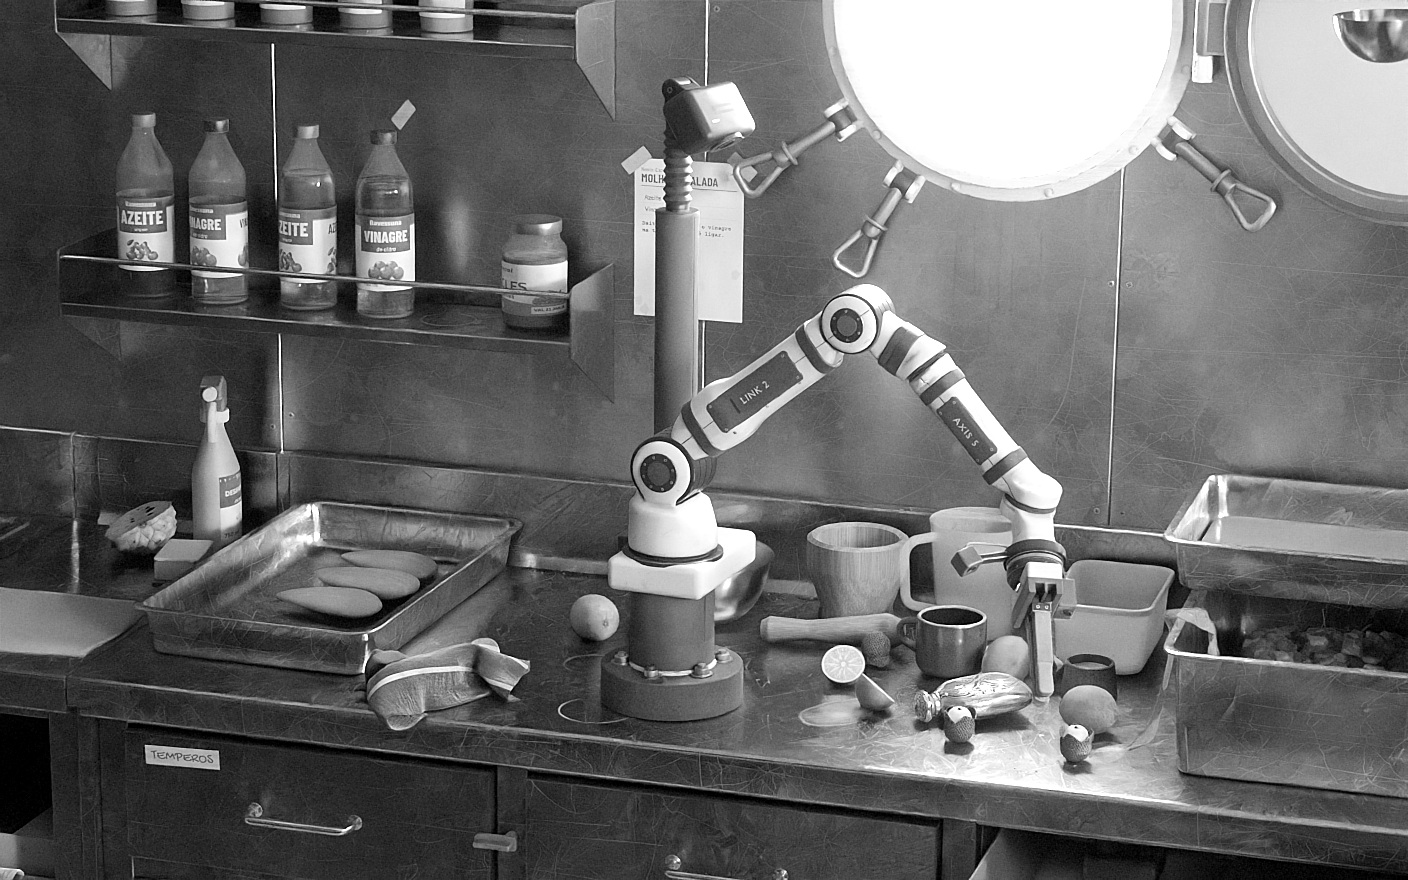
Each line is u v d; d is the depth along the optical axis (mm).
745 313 4359
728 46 4277
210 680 4029
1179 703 3728
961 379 3734
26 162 4615
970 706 3887
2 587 4379
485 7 4356
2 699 4072
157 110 4536
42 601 4324
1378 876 4054
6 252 4659
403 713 3868
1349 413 4156
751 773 3801
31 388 4699
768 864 3855
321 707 3947
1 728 4379
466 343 4296
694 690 3897
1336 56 3988
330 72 4448
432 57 4399
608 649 4162
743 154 4306
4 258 4662
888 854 3807
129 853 4106
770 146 4293
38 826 4235
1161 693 4023
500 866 3977
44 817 4265
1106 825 3690
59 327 4662
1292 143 4028
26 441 4696
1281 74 4018
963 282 4262
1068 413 4263
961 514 4320
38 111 4590
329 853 4023
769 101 4279
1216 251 4156
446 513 4514
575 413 4462
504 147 4401
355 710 3935
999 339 4266
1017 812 3717
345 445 4576
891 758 3791
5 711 4110
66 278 4468
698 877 3841
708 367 4392
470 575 4343
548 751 3870
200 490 4499
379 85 4431
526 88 4372
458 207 4441
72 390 4680
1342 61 3987
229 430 4622
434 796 3962
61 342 4666
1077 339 4235
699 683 3898
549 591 4394
